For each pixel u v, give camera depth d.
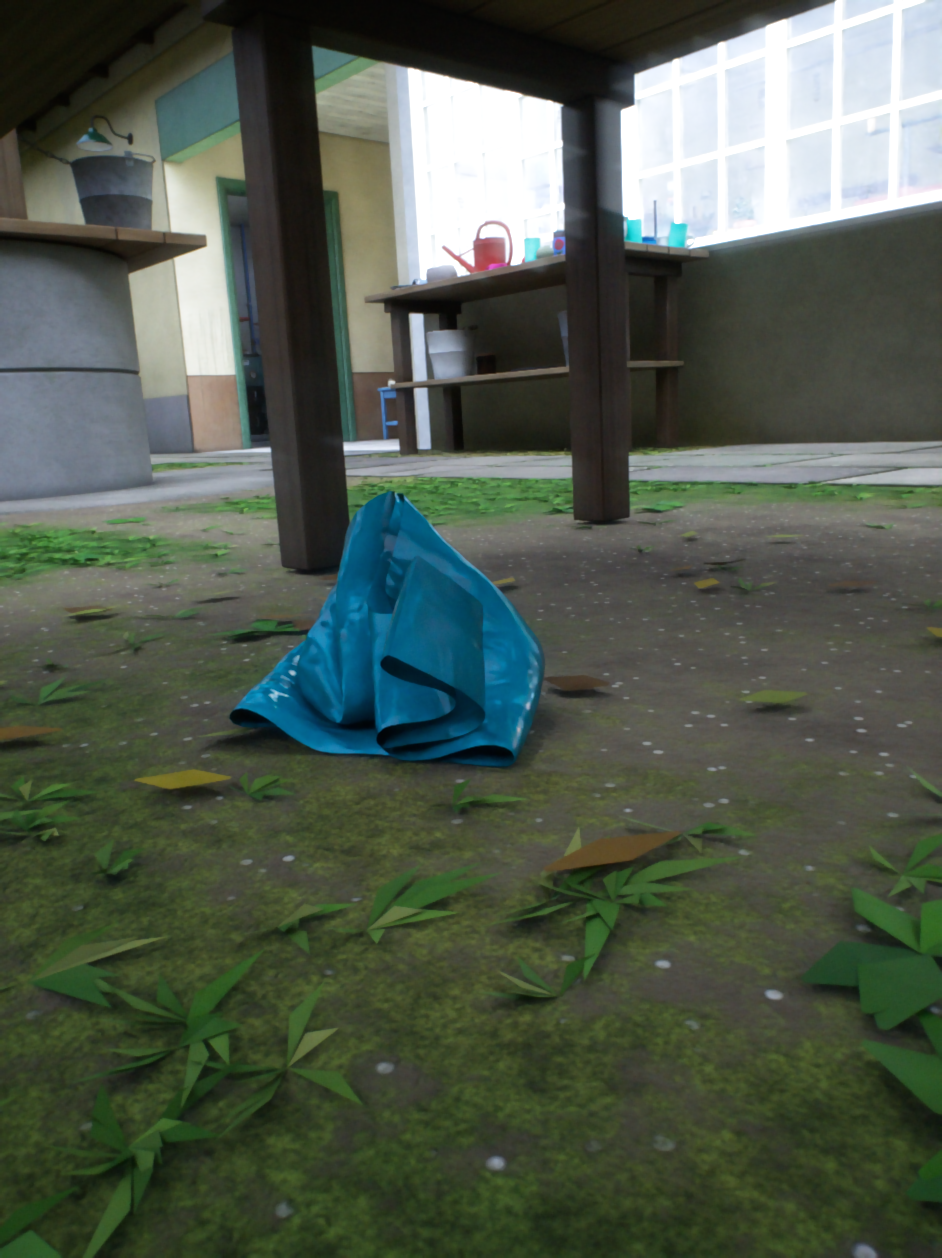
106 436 3.241
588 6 1.302
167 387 8.042
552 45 1.417
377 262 8.843
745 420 4.141
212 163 7.703
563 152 1.538
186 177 7.579
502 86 1.421
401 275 5.622
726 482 2.307
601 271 1.537
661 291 4.117
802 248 3.815
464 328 4.985
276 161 1.148
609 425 1.595
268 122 1.138
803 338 3.881
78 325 3.116
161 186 7.507
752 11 1.347
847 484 2.086
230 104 6.600
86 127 8.294
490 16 1.317
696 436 4.337
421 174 5.407
